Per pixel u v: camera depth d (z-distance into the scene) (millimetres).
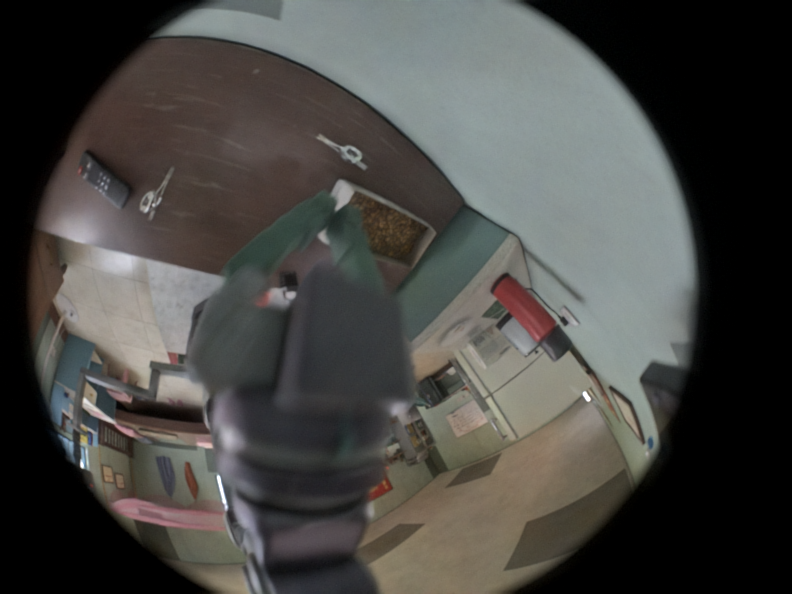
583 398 1849
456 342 669
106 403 607
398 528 1655
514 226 333
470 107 117
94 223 111
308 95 192
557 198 135
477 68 61
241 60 103
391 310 56
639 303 71
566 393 596
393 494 2897
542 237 254
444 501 2060
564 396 600
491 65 50
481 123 130
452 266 506
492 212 373
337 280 50
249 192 269
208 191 233
